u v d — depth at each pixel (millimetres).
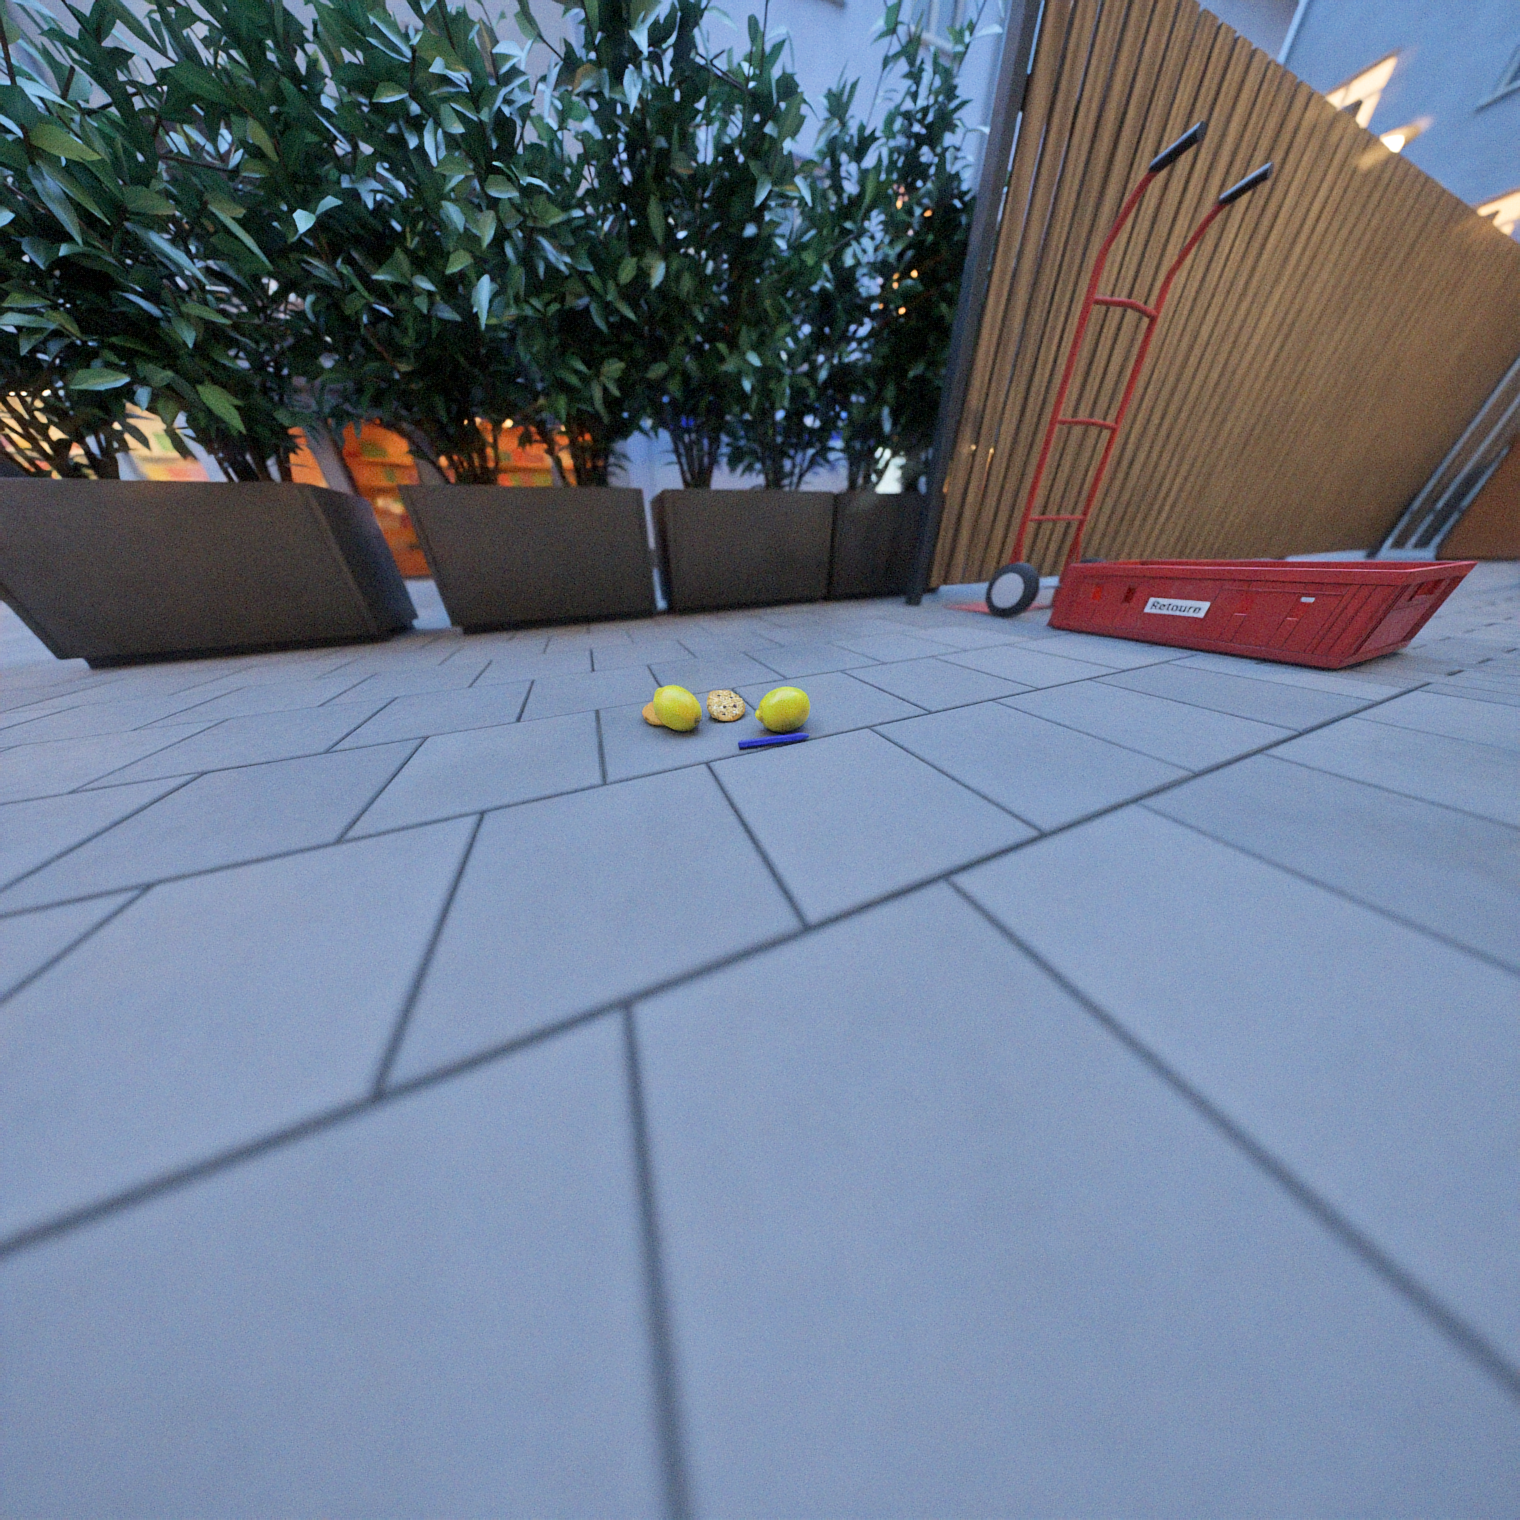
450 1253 167
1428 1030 229
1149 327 1237
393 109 901
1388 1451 125
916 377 1667
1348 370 2226
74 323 927
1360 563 937
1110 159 1306
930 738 592
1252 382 2005
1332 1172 180
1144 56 1202
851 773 510
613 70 1077
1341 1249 161
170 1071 232
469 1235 172
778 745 592
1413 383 2521
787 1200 178
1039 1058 223
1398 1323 145
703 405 1464
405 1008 262
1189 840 376
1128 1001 249
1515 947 272
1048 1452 127
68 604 1129
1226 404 1995
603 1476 126
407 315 1090
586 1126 203
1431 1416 130
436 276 1086
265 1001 267
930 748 564
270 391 1218
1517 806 406
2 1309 158
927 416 1863
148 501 1099
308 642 1390
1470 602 1444
